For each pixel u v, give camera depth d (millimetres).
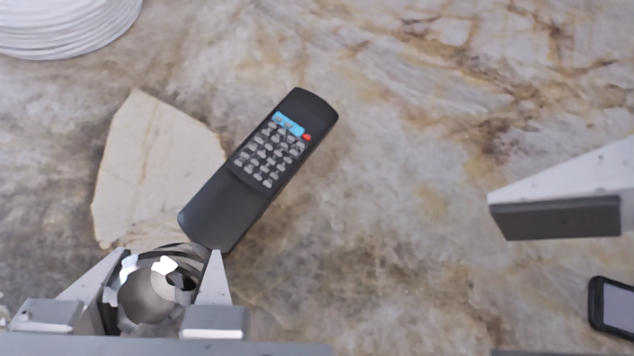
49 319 127
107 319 146
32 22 406
